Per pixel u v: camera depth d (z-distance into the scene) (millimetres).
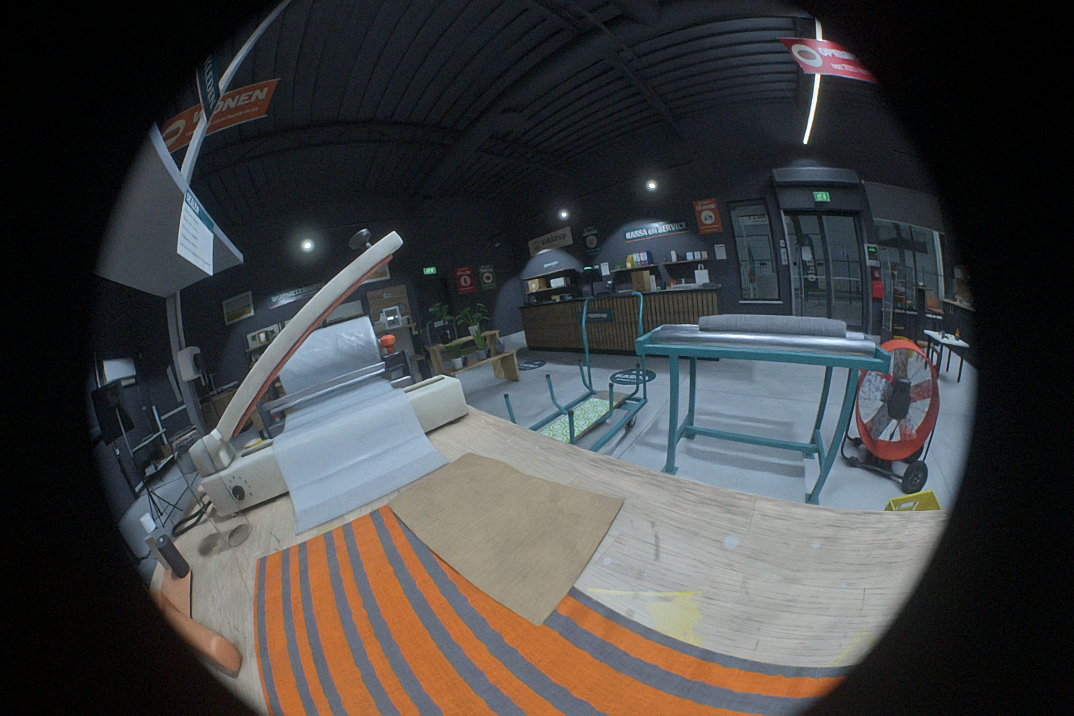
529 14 970
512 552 170
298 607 84
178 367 211
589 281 4050
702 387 2189
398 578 144
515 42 1484
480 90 2461
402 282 5932
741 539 121
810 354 621
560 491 232
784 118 1566
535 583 138
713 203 3657
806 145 1553
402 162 3924
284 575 110
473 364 3056
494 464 287
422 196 4300
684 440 1524
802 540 86
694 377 1428
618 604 112
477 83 2232
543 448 323
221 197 1583
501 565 158
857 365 436
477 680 66
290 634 54
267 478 216
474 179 5811
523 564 157
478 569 155
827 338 599
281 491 229
